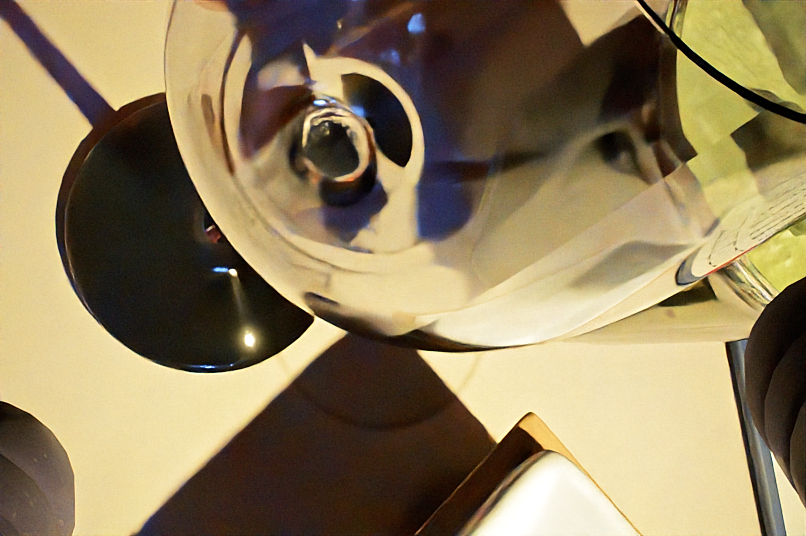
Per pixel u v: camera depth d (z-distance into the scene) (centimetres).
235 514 30.9
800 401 8.6
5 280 29.6
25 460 9.3
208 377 31.1
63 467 9.7
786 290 9.6
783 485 36.6
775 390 8.9
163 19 32.0
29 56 30.5
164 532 30.2
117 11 31.5
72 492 9.8
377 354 32.9
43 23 30.8
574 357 35.1
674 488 35.7
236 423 31.2
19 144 30.2
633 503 35.1
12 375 29.4
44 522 9.1
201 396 31.0
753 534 36.5
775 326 9.3
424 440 33.0
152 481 30.2
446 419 33.3
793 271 23.9
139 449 30.2
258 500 31.1
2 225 29.7
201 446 30.8
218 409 31.1
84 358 30.0
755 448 36.5
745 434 36.9
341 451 32.1
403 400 33.0
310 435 31.9
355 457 32.2
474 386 33.8
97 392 30.0
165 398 30.6
